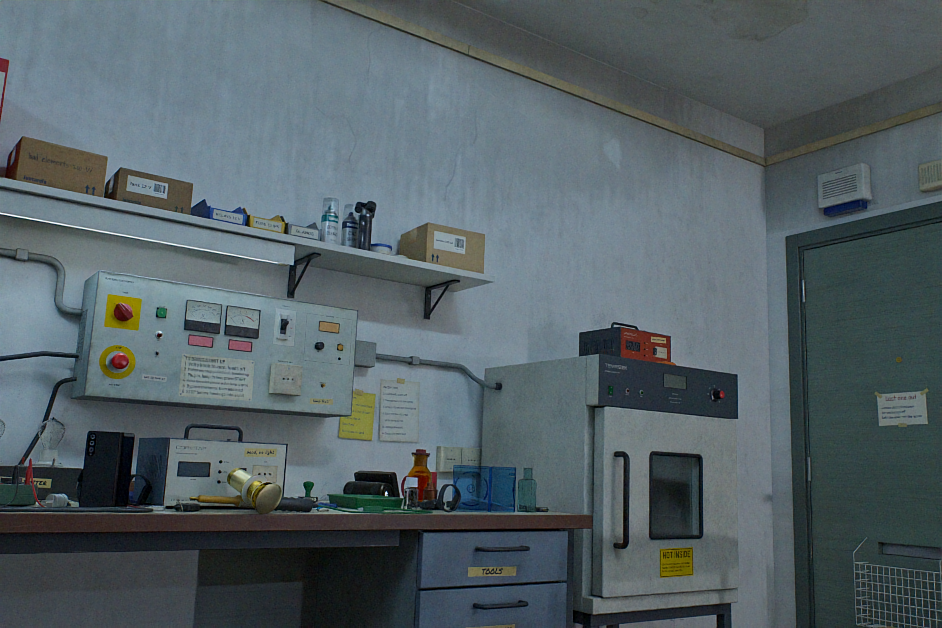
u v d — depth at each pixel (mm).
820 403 3751
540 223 3275
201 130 2540
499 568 2127
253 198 2609
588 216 3429
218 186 2549
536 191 3283
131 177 2203
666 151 3757
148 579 2299
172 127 2490
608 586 2424
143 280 2221
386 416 2778
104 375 2137
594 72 3553
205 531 1716
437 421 2894
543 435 2671
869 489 3517
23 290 2210
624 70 3655
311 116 2759
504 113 3238
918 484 3357
